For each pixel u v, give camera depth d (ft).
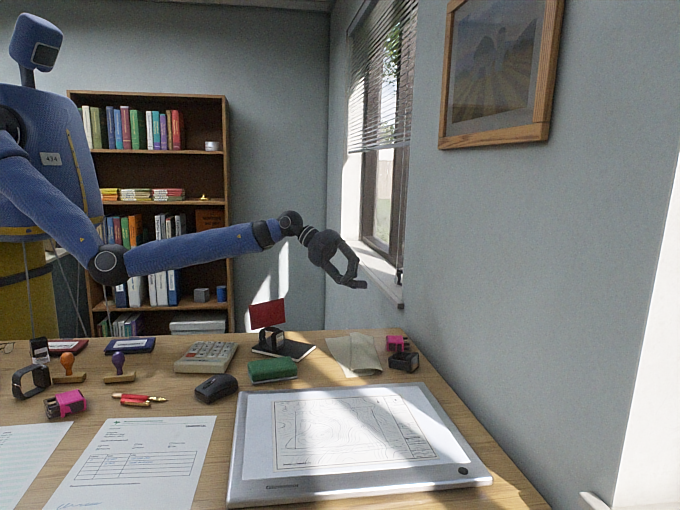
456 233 3.331
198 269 10.276
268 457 2.347
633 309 1.723
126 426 2.711
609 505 1.858
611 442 1.842
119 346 3.780
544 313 2.280
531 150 2.372
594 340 1.931
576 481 2.055
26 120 4.257
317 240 3.853
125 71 9.192
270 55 9.528
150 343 3.861
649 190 1.643
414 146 4.241
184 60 9.307
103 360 3.618
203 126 9.595
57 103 4.692
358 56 7.203
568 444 2.107
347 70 7.826
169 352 3.802
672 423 1.789
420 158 4.082
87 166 5.108
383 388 3.114
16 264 5.007
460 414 2.926
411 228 4.364
